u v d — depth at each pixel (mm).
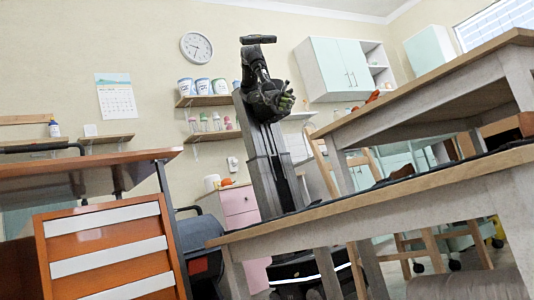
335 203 841
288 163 2378
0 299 1272
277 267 2073
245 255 1216
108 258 1084
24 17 2800
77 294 1031
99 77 2950
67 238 1059
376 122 1395
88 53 2968
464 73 1141
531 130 913
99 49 3025
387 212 792
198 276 2259
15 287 1303
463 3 4536
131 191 2814
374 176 2190
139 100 3068
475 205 654
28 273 1150
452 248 1997
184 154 3127
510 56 1036
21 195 1221
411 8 5047
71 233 1068
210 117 3368
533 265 587
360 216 847
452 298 964
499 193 615
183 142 3145
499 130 2896
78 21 3006
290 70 4073
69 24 2960
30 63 2722
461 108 1848
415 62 4738
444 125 2071
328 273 1467
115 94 2974
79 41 2960
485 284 906
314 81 3977
